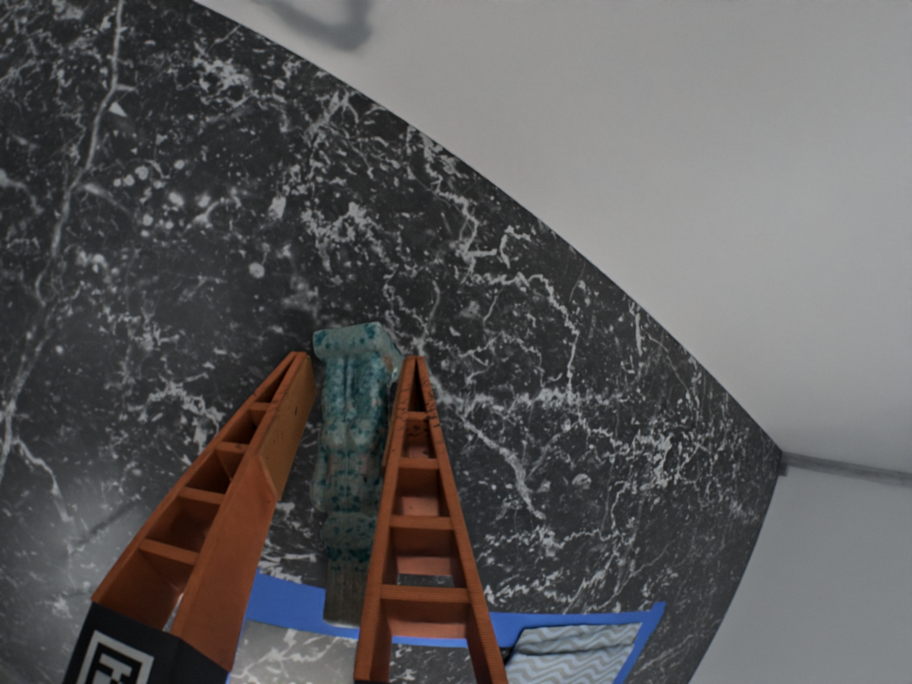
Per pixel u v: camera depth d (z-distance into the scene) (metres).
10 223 0.123
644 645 0.413
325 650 0.217
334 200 0.215
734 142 0.146
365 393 0.100
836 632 0.384
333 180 0.214
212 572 0.055
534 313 0.286
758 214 0.178
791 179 0.145
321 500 0.092
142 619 0.051
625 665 0.396
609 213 0.243
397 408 0.089
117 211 0.157
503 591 0.286
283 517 0.207
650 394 0.361
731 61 0.111
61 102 0.129
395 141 0.230
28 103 0.117
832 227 0.153
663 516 0.392
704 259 0.240
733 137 0.144
